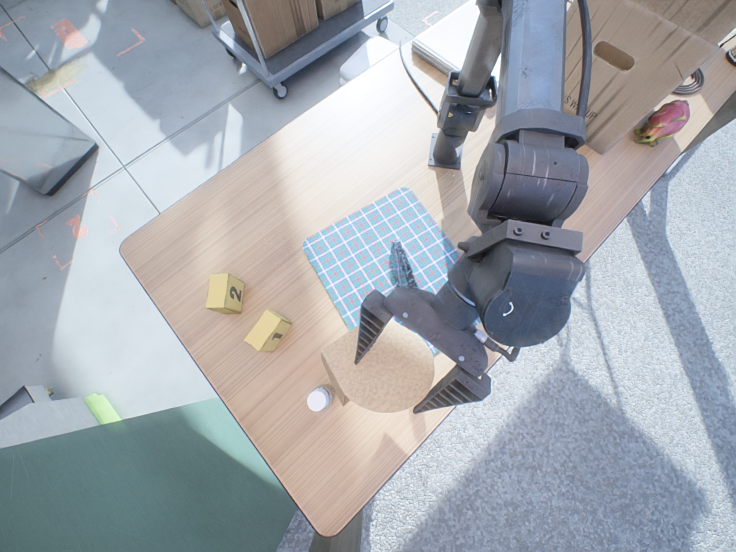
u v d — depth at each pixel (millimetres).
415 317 298
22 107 1274
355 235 622
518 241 190
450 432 1168
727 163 1543
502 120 220
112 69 1809
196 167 1571
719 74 759
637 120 581
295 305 581
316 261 605
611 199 646
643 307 1311
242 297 582
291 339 561
